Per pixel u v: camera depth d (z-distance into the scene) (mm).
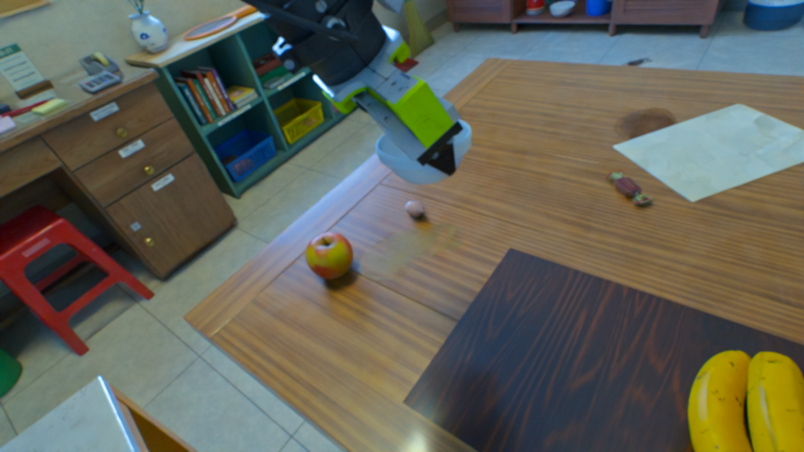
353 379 440
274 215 2002
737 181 542
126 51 1893
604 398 376
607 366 397
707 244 480
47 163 1344
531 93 831
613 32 2748
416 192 662
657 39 2606
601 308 444
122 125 1478
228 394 1321
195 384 1374
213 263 1822
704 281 445
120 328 1636
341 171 2181
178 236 1747
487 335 447
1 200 1669
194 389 1360
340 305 519
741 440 305
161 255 1712
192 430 1254
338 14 241
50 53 1694
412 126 230
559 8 2976
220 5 2158
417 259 552
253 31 2310
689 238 491
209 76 1927
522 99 820
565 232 536
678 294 440
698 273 454
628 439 349
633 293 450
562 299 462
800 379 299
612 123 698
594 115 727
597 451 347
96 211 1590
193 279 1769
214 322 539
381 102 269
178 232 1742
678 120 668
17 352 1649
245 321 530
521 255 521
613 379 387
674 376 379
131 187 1555
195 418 1282
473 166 684
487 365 421
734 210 509
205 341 1502
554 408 378
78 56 1765
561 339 427
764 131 605
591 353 410
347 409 417
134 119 1502
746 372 344
